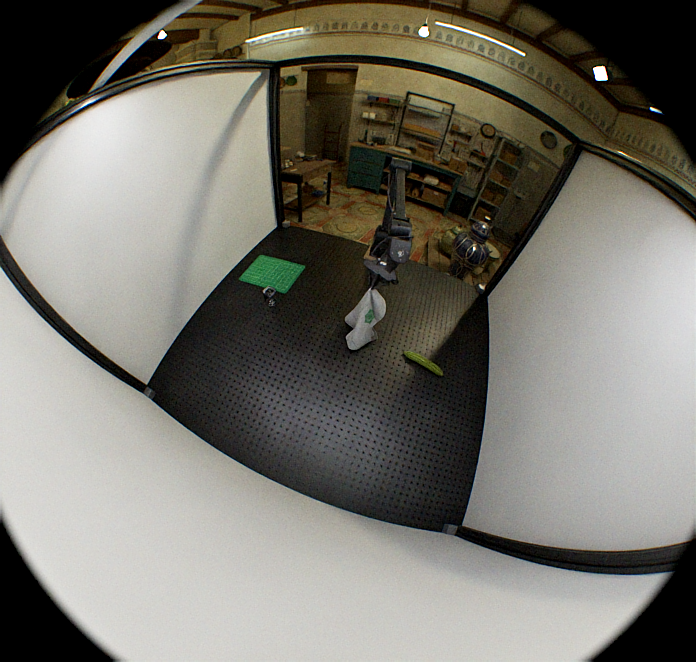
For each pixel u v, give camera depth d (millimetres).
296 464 686
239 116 524
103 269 375
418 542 417
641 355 195
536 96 993
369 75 1756
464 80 331
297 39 1055
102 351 455
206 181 622
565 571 136
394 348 945
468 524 581
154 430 366
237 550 147
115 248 392
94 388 254
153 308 661
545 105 1040
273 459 683
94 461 101
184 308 842
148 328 664
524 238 805
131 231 425
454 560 292
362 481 682
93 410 184
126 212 369
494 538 398
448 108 1964
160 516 119
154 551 72
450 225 3145
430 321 1041
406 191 3287
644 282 185
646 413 153
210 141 504
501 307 990
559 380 474
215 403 743
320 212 2833
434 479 701
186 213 623
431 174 3165
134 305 560
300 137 3137
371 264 673
